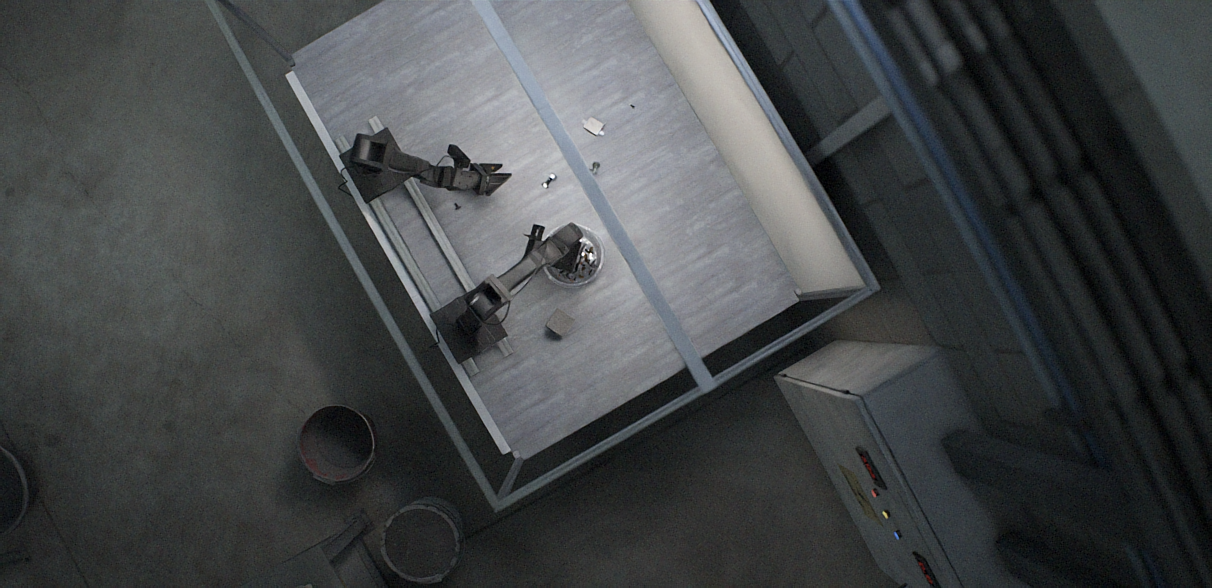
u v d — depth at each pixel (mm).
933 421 2674
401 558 4160
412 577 4156
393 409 4531
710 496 4516
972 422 2674
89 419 4538
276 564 4520
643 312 3629
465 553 4516
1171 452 1302
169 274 4549
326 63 3654
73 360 4544
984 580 2665
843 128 2446
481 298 3203
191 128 4562
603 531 4515
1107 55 1389
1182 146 1386
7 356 4546
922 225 2352
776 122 2697
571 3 3653
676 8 3045
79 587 4522
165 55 4570
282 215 4552
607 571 4511
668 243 3634
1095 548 2313
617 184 3639
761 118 2851
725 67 2905
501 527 4518
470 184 3381
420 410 4530
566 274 3613
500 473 4523
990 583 2664
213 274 4548
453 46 3652
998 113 1307
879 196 2534
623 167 3640
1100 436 1323
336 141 3617
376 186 3597
